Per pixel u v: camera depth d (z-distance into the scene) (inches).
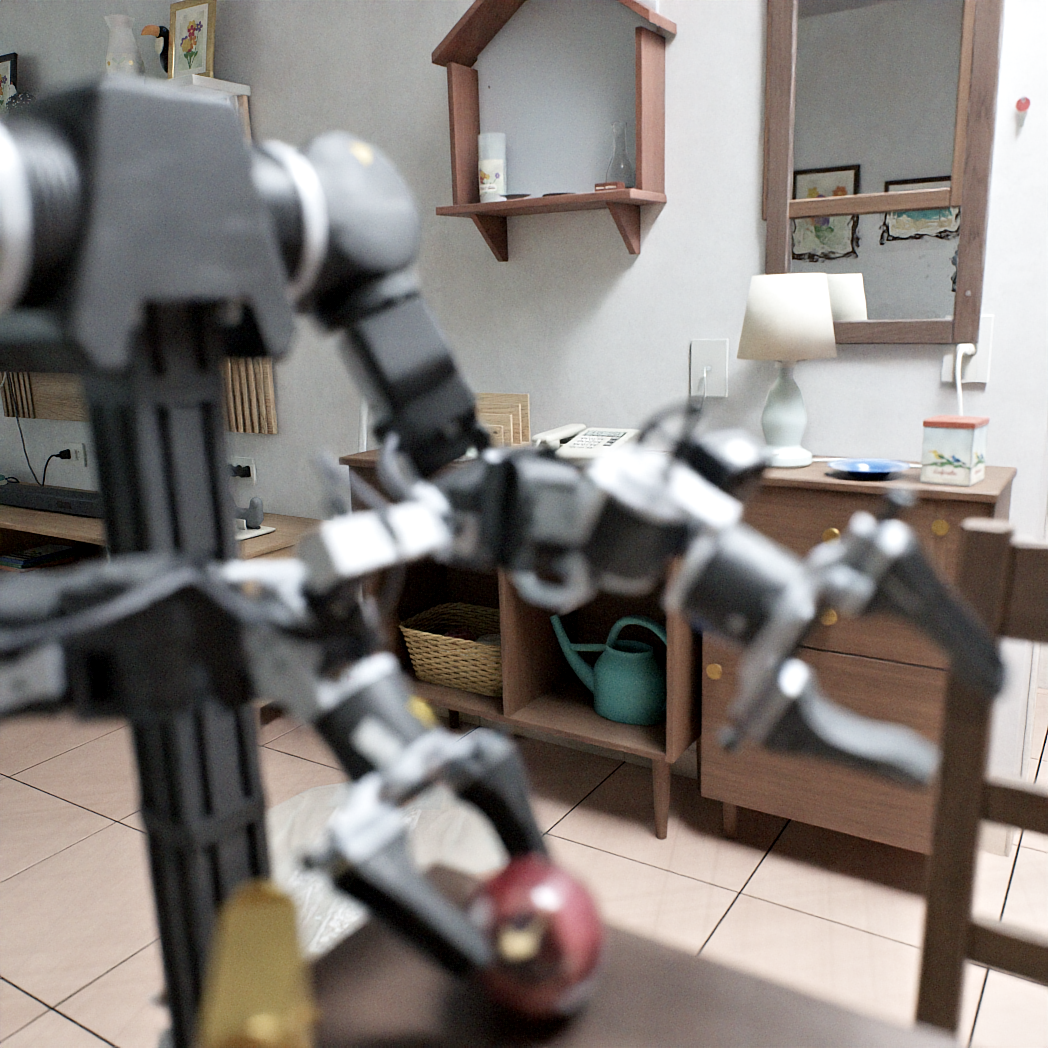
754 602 18.99
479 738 21.85
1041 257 67.11
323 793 90.20
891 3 68.29
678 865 77.14
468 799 21.99
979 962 31.05
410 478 27.72
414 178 93.42
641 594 89.47
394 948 21.92
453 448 28.33
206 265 22.01
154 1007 63.31
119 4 109.72
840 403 76.48
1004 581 29.44
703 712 77.01
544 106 83.99
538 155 85.29
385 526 20.04
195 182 21.55
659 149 78.69
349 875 18.70
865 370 74.94
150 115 20.55
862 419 75.85
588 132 82.34
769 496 70.31
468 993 20.42
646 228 81.98
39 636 18.05
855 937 67.91
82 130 19.87
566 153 83.82
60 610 20.12
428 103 90.80
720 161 77.47
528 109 84.86
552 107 83.61
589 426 88.95
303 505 111.04
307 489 110.14
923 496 64.32
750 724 20.74
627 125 80.38
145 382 22.16
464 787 21.79
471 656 88.91
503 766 22.32
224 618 20.03
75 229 19.87
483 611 97.87
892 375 73.97
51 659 19.04
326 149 25.66
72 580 19.98
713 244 79.20
